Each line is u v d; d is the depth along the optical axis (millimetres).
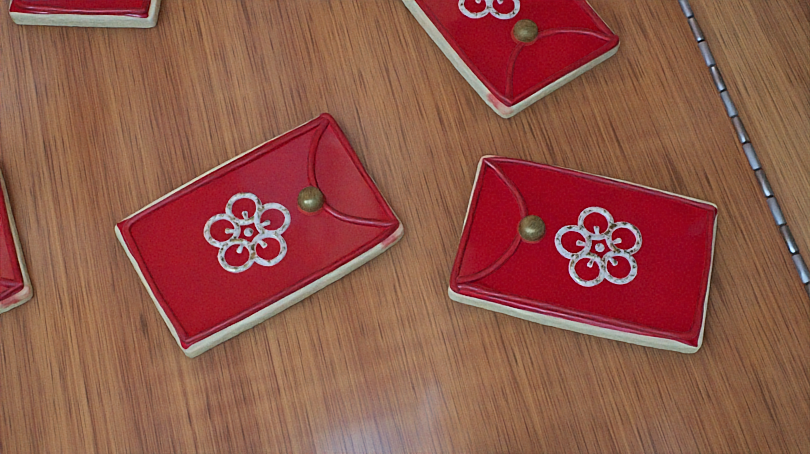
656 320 399
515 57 443
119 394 392
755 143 439
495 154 435
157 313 405
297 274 404
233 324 397
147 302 407
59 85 445
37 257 414
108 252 415
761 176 431
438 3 455
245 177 420
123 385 394
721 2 467
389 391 394
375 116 441
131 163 431
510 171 423
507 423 390
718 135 440
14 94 443
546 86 441
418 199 426
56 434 386
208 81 447
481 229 413
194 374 396
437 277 413
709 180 432
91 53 452
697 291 404
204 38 455
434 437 388
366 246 407
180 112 441
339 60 452
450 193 428
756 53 457
